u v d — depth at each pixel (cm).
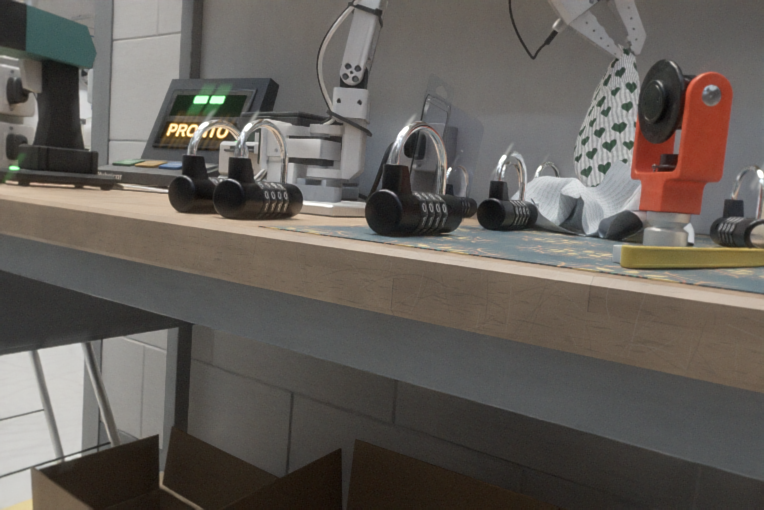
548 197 56.9
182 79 123.9
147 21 152.3
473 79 100.9
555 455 98.8
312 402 126.9
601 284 22.9
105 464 96.2
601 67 89.6
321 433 125.9
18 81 99.6
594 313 23.0
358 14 60.4
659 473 90.2
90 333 79.6
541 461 100.1
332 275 29.9
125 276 42.7
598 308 23.0
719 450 22.7
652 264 26.8
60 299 75.9
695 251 28.7
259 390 135.4
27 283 72.5
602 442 94.6
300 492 79.3
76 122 74.0
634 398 24.3
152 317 86.9
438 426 110.5
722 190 81.6
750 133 79.6
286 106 123.8
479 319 25.7
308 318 33.5
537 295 24.2
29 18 67.6
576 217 55.4
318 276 30.4
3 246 52.1
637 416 24.3
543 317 24.1
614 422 24.7
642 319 22.1
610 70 62.0
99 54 163.0
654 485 90.7
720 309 20.7
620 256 28.3
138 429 160.6
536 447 100.5
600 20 89.5
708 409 22.8
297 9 121.2
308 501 80.6
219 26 133.6
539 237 45.2
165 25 148.5
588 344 23.2
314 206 53.5
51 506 83.9
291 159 64.9
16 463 195.8
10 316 71.4
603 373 24.9
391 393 116.0
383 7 64.1
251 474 92.4
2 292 70.3
